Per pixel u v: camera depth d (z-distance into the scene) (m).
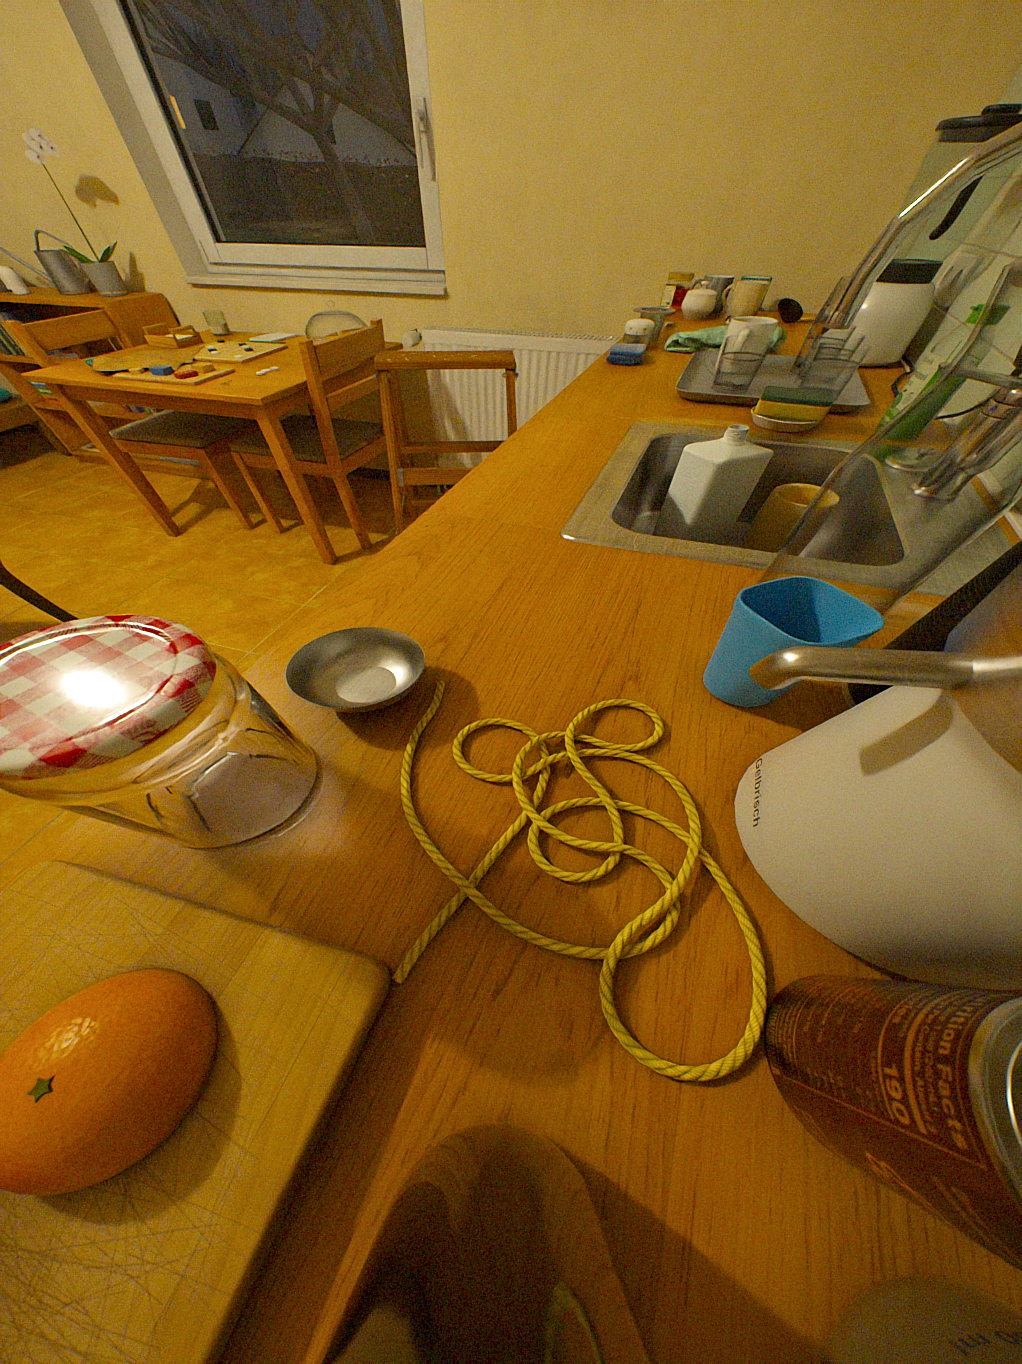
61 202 1.767
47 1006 0.191
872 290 0.875
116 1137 0.150
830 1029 0.164
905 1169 0.130
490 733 0.311
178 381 1.380
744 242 1.342
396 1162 0.174
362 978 0.197
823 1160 0.174
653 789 0.282
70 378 1.434
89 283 2.009
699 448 0.588
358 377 1.685
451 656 0.363
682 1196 0.168
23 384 2.295
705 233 1.349
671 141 1.222
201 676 0.163
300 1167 0.161
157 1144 0.160
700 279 1.349
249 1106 0.170
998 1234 0.107
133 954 0.204
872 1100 0.138
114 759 0.146
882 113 1.097
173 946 0.206
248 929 0.211
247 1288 0.147
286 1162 0.160
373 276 1.773
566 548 0.473
